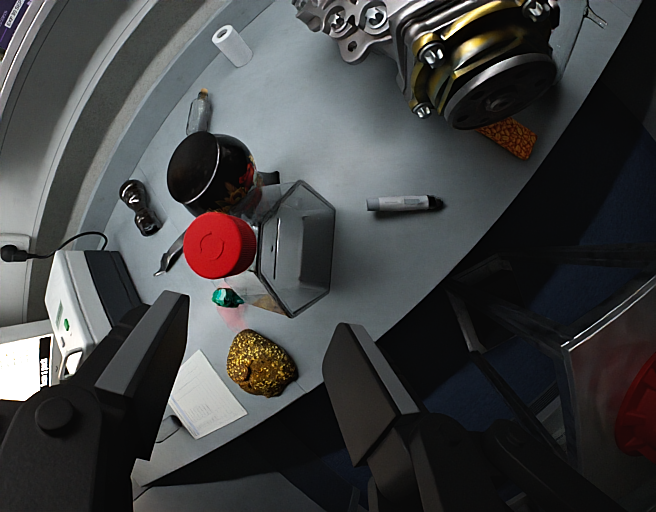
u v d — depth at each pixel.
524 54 0.108
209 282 0.378
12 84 0.124
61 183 0.336
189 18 0.300
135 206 0.390
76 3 0.139
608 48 0.173
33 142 0.217
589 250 0.360
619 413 0.152
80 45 0.185
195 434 0.396
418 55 0.146
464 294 0.654
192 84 0.409
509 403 0.504
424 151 0.285
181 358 0.058
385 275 0.299
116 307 0.366
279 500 0.827
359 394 0.051
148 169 0.437
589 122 0.795
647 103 0.502
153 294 0.424
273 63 0.352
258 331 0.350
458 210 0.273
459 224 0.273
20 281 0.318
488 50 0.121
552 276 0.901
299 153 0.334
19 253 0.274
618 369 0.163
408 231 0.292
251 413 0.356
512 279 0.771
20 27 0.093
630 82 0.523
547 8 0.079
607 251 0.302
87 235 0.454
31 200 0.266
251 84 0.363
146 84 0.348
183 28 0.310
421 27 0.131
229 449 0.923
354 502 1.044
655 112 0.486
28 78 0.156
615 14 0.153
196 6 0.289
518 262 0.964
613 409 0.159
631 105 0.594
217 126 0.381
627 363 0.159
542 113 0.230
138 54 0.290
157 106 0.388
